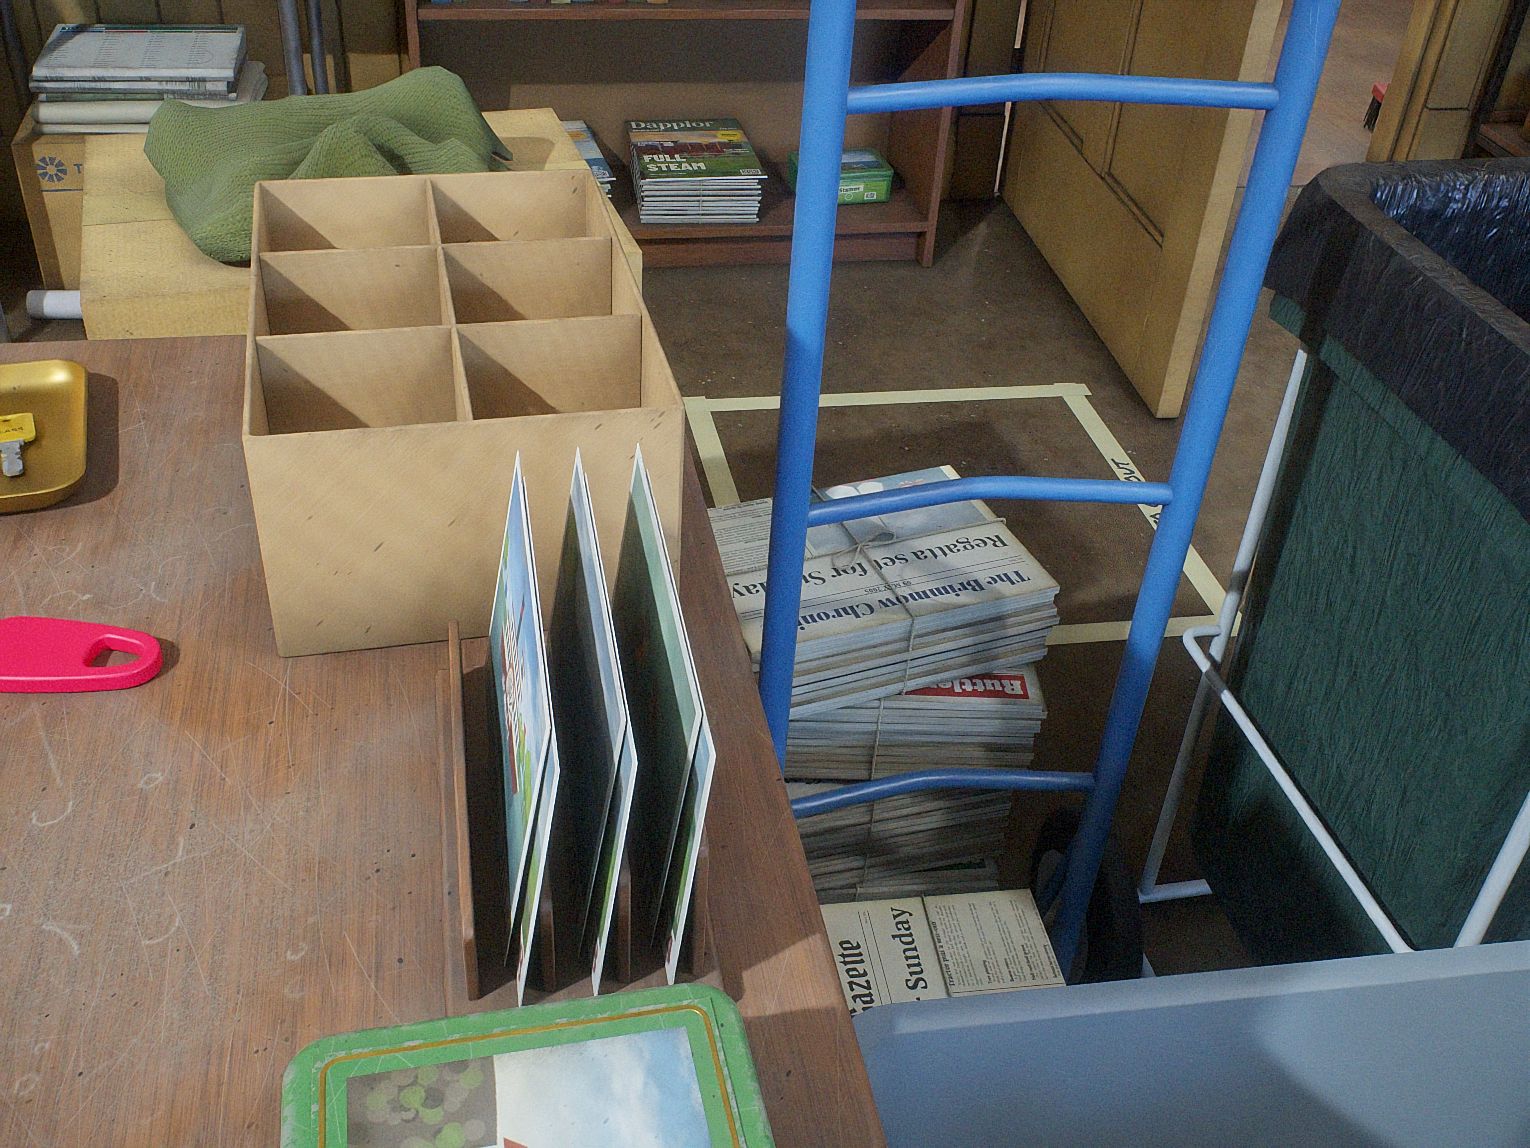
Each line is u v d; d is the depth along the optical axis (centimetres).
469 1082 40.4
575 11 239.8
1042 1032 89.3
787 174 287.1
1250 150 336.1
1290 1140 99.8
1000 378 245.9
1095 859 126.3
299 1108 39.6
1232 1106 96.6
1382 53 399.6
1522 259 116.1
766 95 283.8
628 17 241.9
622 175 282.2
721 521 129.5
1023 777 121.7
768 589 103.6
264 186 74.4
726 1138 39.5
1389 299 99.2
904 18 250.2
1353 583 112.8
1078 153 262.8
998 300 268.8
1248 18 201.3
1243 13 202.6
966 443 229.0
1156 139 234.0
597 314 73.8
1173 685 185.8
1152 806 168.7
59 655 59.9
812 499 133.0
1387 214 111.3
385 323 71.5
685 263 272.4
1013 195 297.0
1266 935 131.5
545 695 44.3
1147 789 170.9
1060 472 223.8
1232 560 208.1
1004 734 127.7
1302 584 119.7
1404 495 105.5
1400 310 98.1
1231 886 137.1
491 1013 42.4
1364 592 111.5
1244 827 133.5
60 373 77.3
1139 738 177.7
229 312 92.7
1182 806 169.0
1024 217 291.4
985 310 265.3
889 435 229.6
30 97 253.8
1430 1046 96.5
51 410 75.5
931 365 248.1
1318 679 118.9
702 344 249.5
